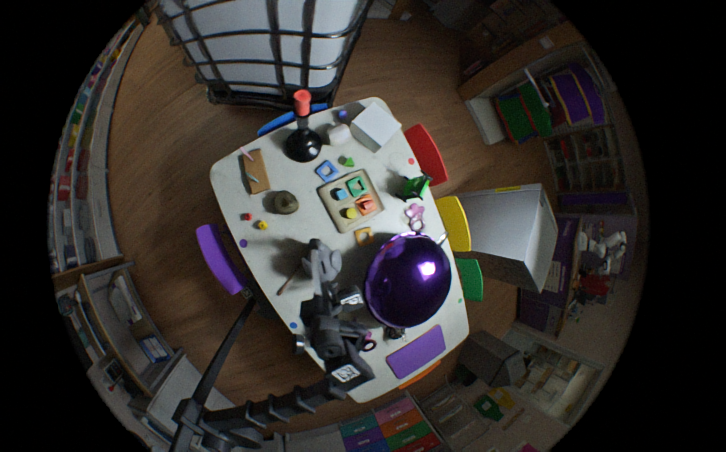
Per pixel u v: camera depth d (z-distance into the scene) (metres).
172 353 0.841
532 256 0.600
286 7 0.318
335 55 0.656
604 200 0.859
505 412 0.753
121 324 0.620
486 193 1.015
